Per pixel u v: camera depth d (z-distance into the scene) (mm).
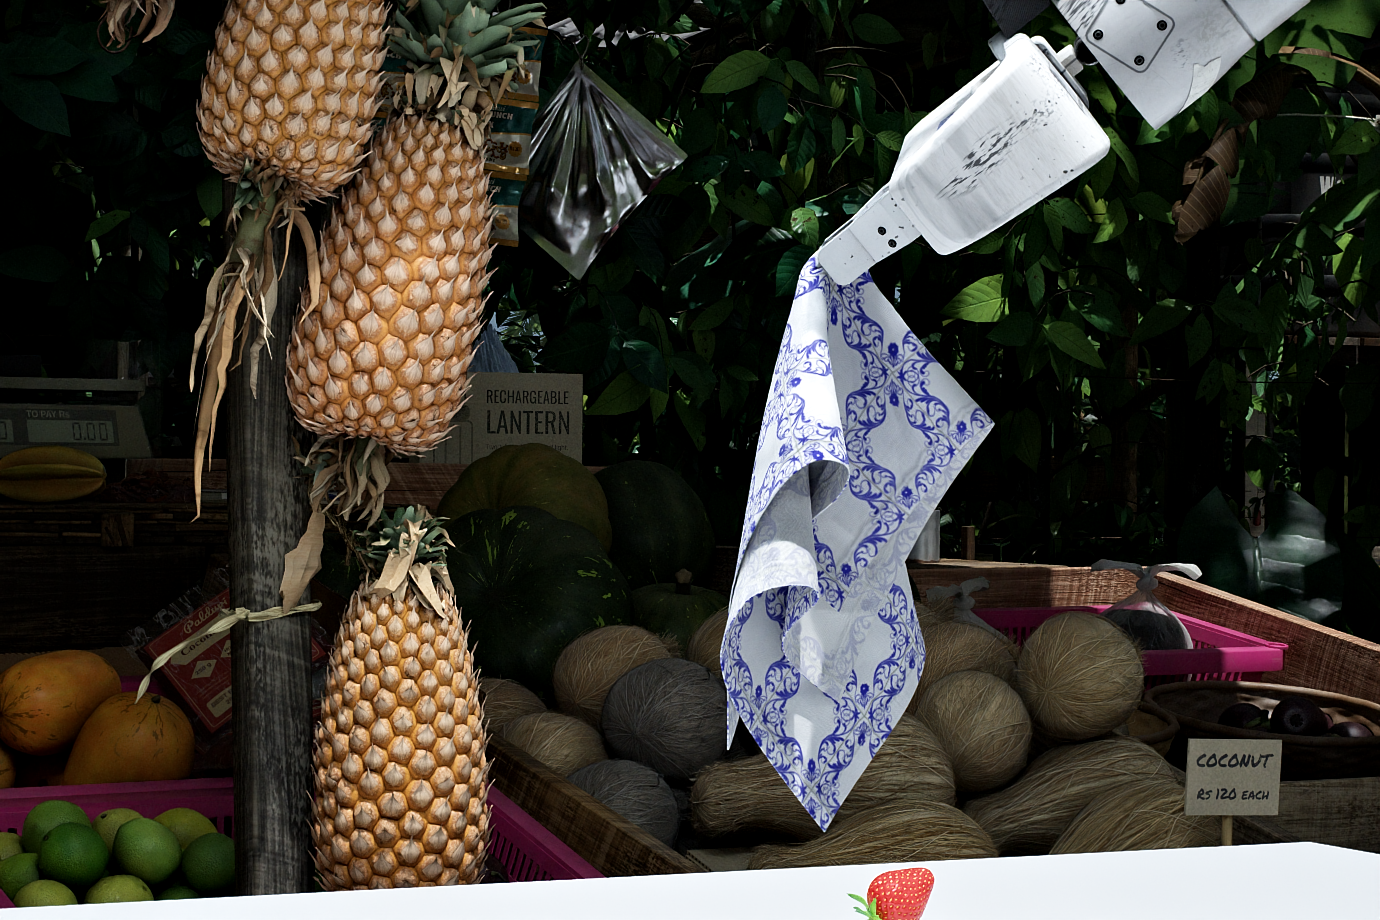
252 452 2455
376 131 4476
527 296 7479
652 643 3169
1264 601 7456
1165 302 7855
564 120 4620
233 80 2342
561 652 3268
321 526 2469
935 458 1365
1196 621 4303
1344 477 14446
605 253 7063
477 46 2442
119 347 9039
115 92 6184
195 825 2700
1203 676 4130
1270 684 4081
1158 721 3823
